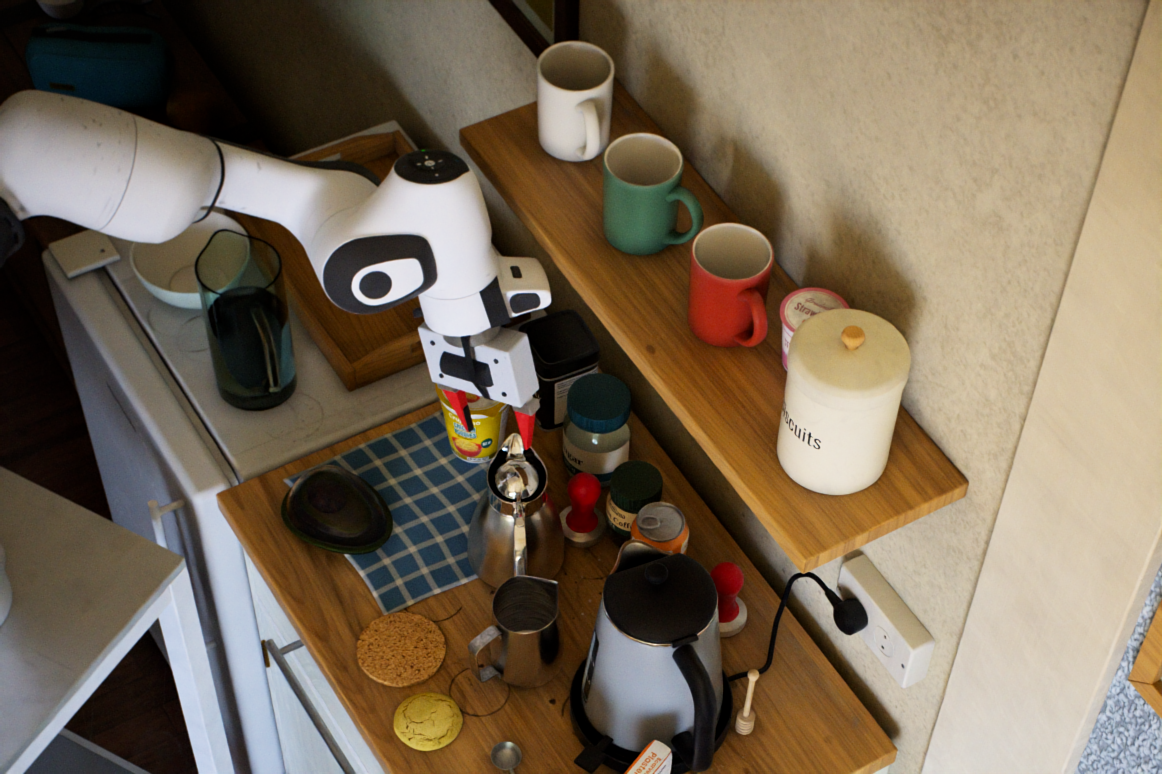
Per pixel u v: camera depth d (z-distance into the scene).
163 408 2.544
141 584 2.408
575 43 2.134
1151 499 1.677
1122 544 1.741
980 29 1.647
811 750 2.294
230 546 2.569
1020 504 1.856
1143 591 1.763
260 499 2.444
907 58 1.753
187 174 1.881
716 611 2.140
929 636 2.161
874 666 2.315
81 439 3.581
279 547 2.406
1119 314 1.609
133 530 2.994
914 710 2.274
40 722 2.296
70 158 1.819
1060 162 1.630
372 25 2.838
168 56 3.319
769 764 2.281
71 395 3.635
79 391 2.882
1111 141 1.529
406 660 2.320
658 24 2.115
